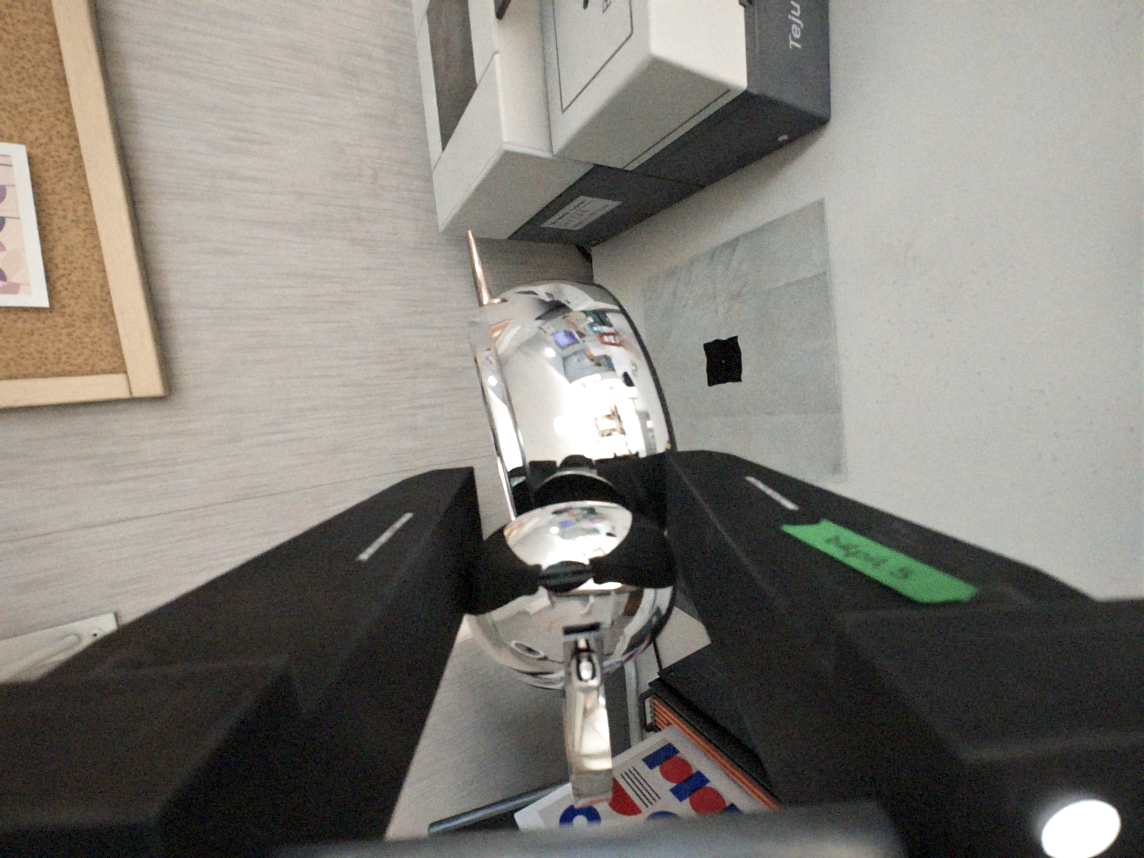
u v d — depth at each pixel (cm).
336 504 35.6
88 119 26.1
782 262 25.7
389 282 36.6
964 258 18.8
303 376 33.9
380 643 5.4
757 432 28.8
